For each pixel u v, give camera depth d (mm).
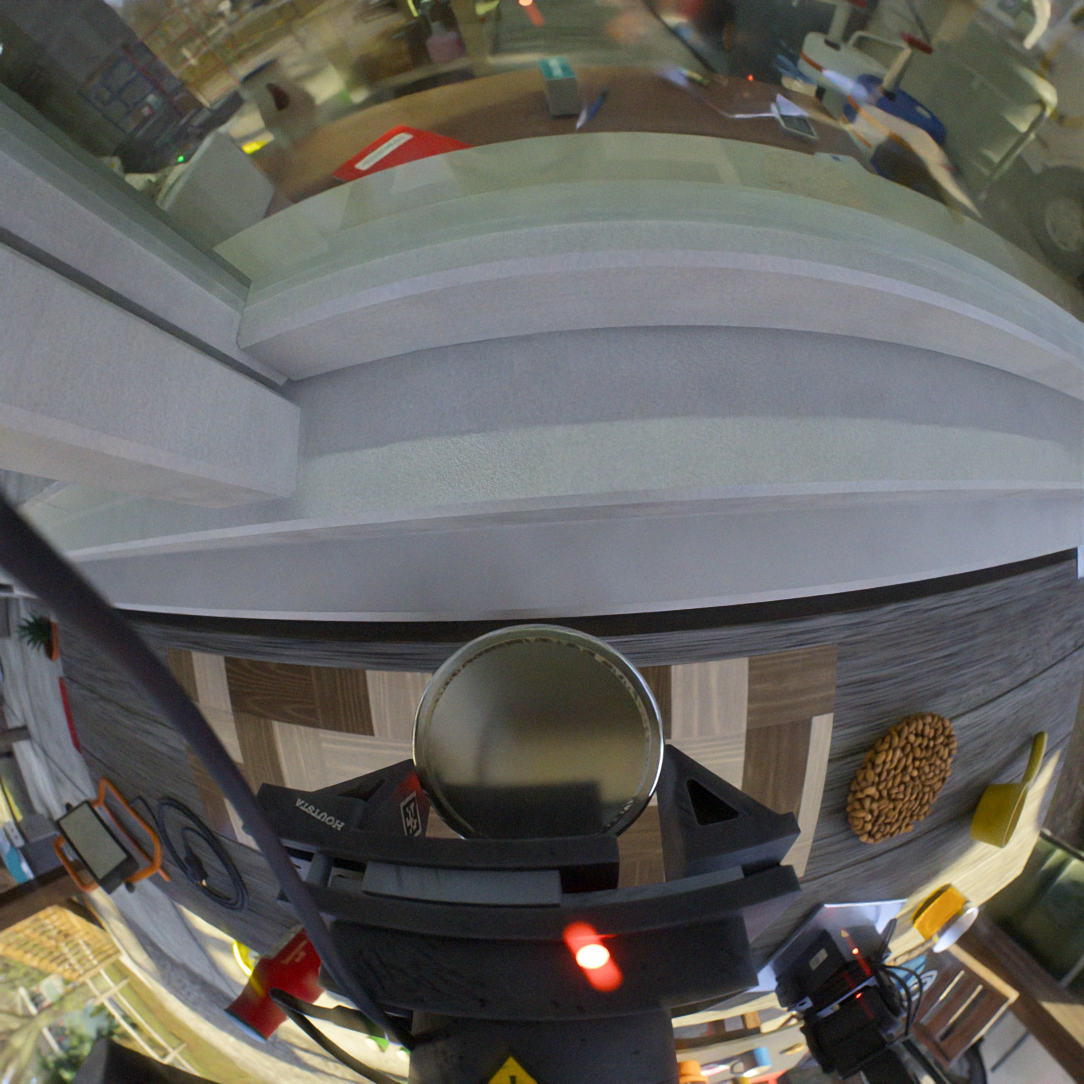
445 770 118
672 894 62
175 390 77
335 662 268
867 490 117
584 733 120
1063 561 201
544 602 166
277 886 339
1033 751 222
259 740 347
